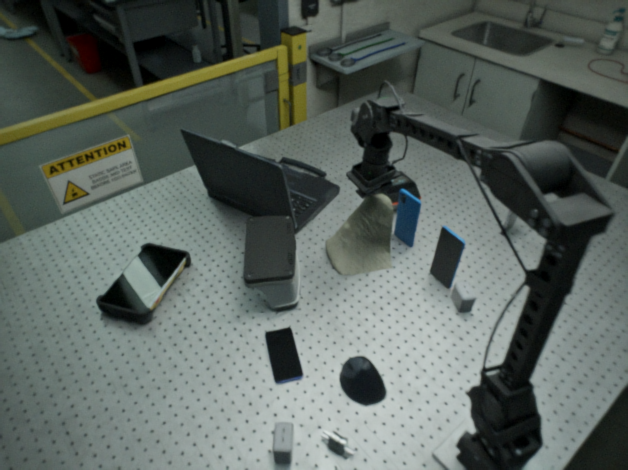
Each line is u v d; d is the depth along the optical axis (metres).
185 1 3.061
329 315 1.084
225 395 0.934
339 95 2.254
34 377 0.965
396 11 2.231
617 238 1.281
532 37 2.328
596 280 1.164
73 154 1.498
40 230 1.312
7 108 3.623
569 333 1.048
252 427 0.884
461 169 1.536
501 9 2.502
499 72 2.156
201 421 0.893
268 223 1.151
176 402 0.923
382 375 0.975
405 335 1.041
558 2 2.286
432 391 0.939
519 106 2.154
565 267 0.551
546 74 1.976
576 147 2.382
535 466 0.818
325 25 1.987
